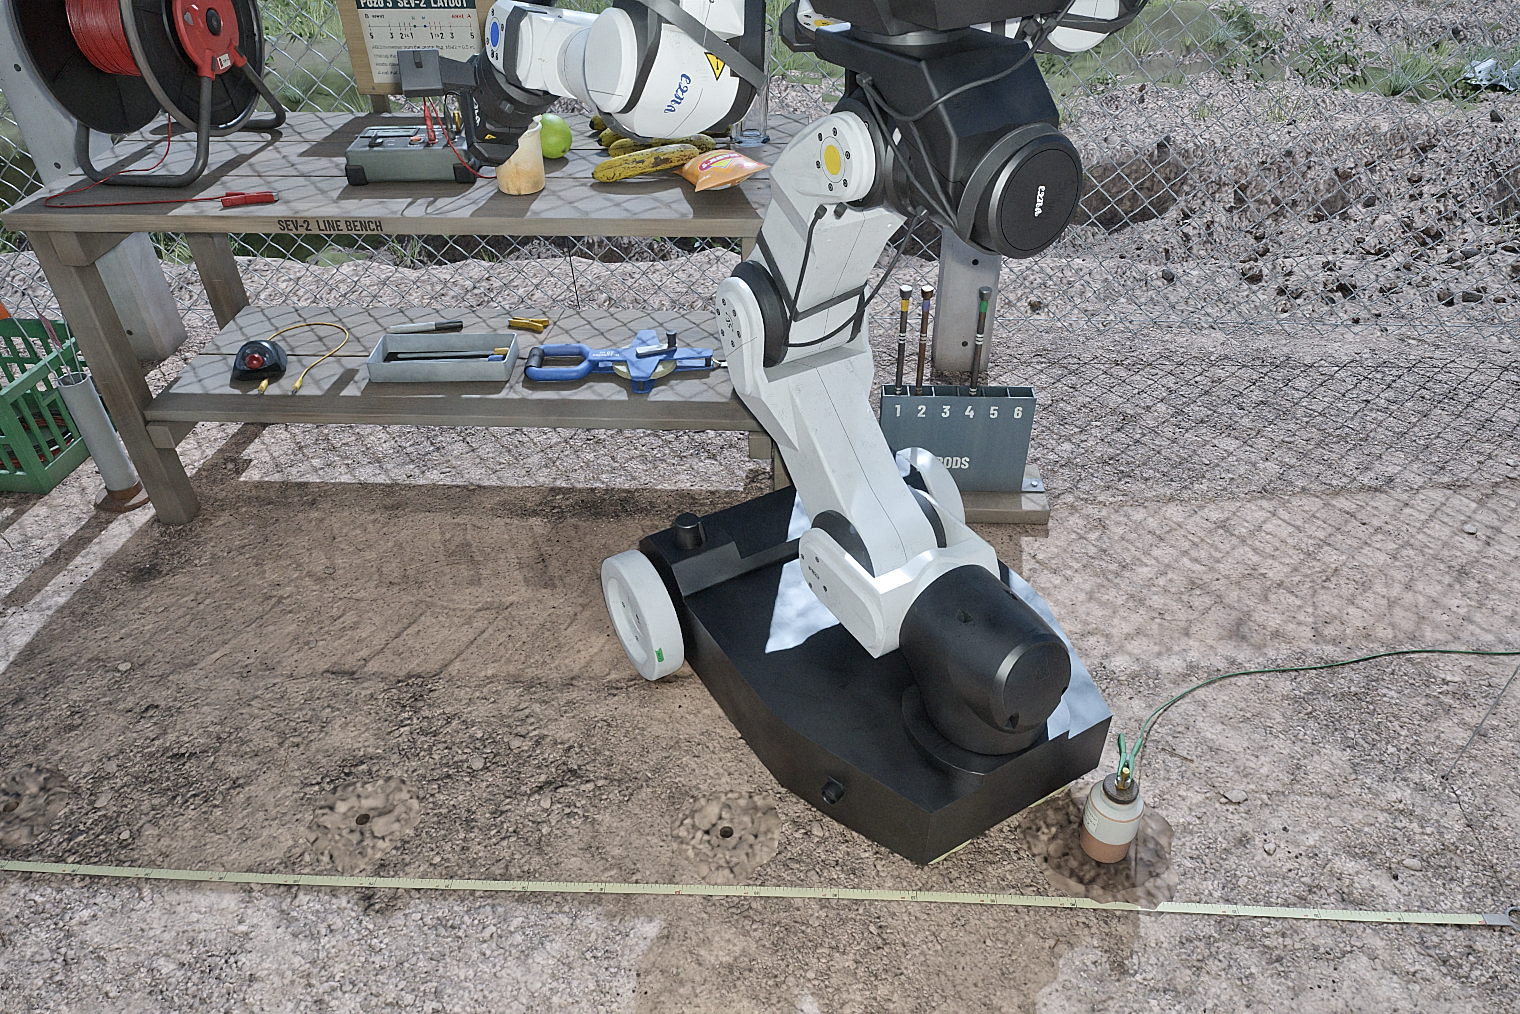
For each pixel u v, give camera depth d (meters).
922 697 1.294
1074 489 2.000
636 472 2.062
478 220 1.504
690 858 1.362
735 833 1.392
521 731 1.539
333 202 1.555
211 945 1.275
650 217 1.494
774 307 1.319
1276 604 1.737
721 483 2.029
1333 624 1.697
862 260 1.273
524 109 1.108
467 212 1.518
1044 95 0.971
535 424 1.771
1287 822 1.397
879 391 2.298
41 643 1.698
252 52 1.737
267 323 2.049
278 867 1.361
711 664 1.491
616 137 1.711
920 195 1.004
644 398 1.807
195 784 1.469
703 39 0.803
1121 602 1.745
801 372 1.391
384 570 1.833
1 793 1.457
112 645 1.692
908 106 0.963
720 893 1.321
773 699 1.356
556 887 1.330
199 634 1.710
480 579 1.811
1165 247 3.280
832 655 1.418
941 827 1.244
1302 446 2.107
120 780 1.476
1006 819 1.406
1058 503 1.965
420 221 1.510
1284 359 2.389
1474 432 2.140
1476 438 2.123
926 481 1.708
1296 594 1.756
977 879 1.335
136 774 1.484
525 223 1.504
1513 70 3.927
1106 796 1.296
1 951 1.272
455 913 1.305
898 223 1.237
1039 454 2.096
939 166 0.952
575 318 2.050
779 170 1.169
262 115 1.904
